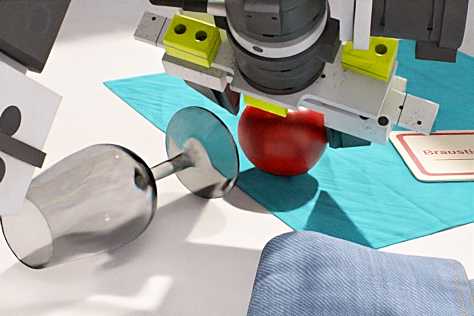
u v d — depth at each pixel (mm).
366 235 647
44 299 564
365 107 615
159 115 834
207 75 656
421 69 969
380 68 607
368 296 515
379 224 662
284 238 543
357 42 529
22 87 208
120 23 1090
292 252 533
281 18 525
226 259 615
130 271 598
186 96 878
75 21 1094
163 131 802
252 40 568
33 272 592
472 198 703
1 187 209
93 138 787
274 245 544
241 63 608
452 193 710
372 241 640
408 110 633
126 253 618
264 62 578
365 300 513
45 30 213
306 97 625
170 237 639
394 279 528
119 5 1160
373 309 510
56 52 989
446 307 519
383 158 764
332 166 747
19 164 213
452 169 742
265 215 672
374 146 786
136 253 618
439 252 630
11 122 207
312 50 577
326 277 519
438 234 653
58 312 552
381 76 615
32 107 212
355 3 535
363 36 523
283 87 612
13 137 209
